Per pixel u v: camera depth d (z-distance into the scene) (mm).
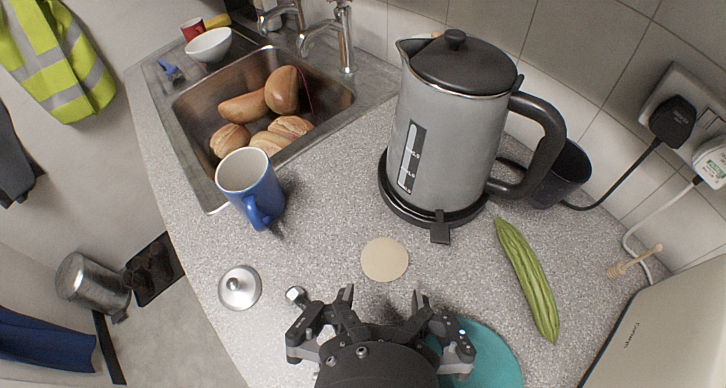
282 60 749
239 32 822
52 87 586
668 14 160
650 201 300
